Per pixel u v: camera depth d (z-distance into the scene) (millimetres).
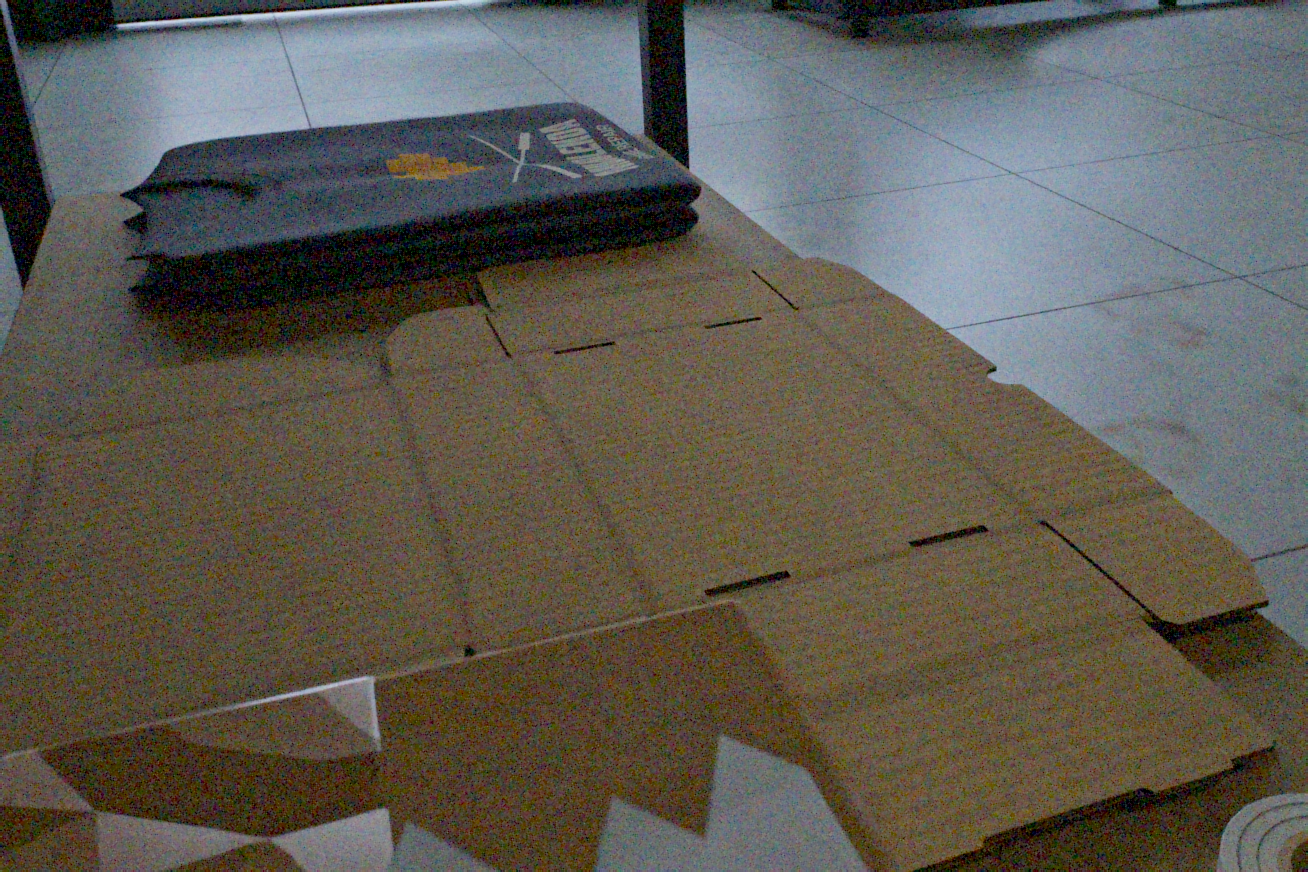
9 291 1307
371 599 468
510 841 144
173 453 575
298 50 2453
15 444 594
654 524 509
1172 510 510
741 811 146
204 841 145
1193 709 403
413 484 544
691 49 2392
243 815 148
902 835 359
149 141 1846
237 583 480
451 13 2812
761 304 720
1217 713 402
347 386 635
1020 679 418
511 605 462
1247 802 380
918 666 425
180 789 152
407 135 976
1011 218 1443
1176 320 1166
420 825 146
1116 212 1451
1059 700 408
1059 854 363
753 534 500
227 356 694
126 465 566
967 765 383
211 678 430
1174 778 376
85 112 2020
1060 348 1116
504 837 144
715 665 171
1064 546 488
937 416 589
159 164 938
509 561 488
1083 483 531
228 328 730
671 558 487
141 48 2502
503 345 678
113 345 712
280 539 507
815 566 479
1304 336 1127
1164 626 446
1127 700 408
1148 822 373
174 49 2486
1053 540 492
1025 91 2005
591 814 147
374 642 445
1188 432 971
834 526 504
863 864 139
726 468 549
